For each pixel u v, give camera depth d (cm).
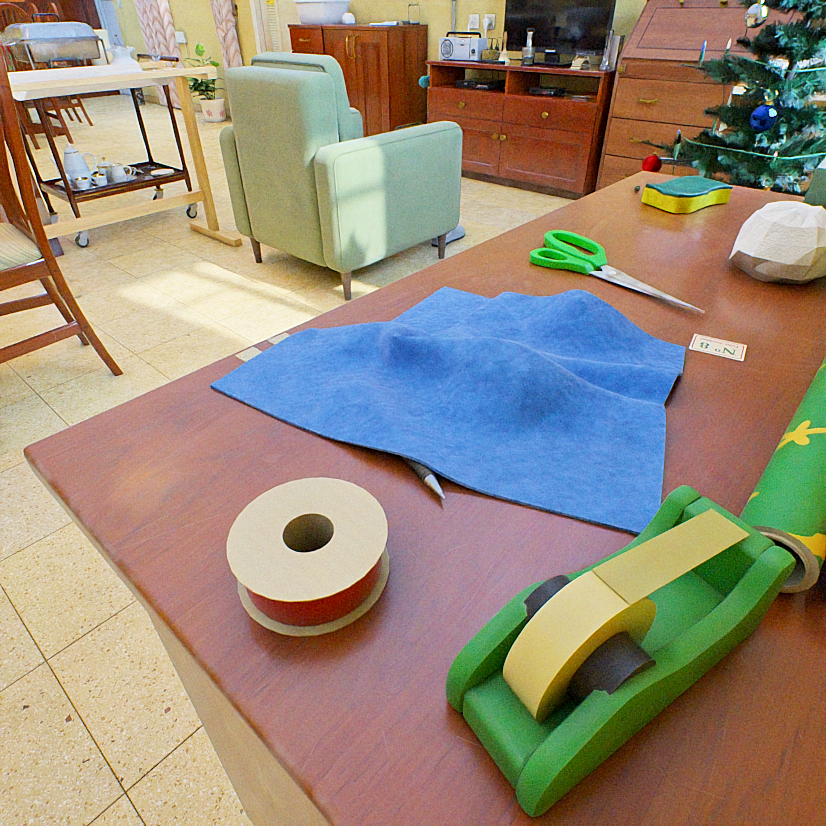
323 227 215.9
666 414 40.3
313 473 35.7
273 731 23.1
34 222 155.7
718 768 21.8
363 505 29.6
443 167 239.0
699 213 77.6
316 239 223.5
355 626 26.9
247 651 26.0
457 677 22.3
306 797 21.7
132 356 200.7
